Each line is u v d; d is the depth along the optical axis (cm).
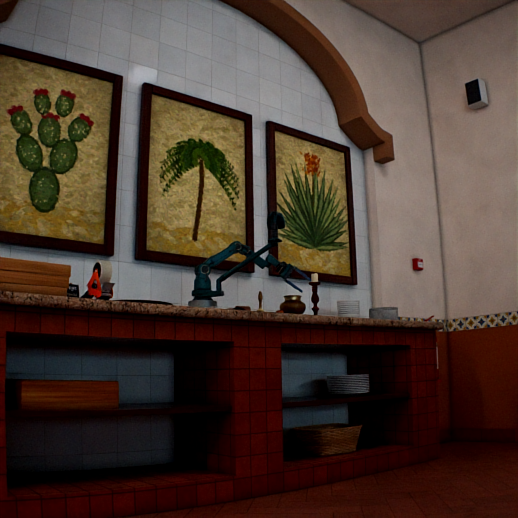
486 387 444.5
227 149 371.4
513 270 437.9
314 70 439.6
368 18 484.8
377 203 446.5
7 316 217.7
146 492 242.0
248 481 276.3
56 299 226.9
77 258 299.0
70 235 296.2
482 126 471.3
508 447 393.2
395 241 453.3
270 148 392.7
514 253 438.6
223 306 353.1
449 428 463.9
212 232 353.9
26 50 291.4
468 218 475.5
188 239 342.2
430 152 507.9
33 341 277.0
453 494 258.1
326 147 431.5
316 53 425.7
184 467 298.7
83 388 244.1
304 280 398.6
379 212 446.2
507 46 455.1
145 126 333.1
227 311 279.0
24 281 231.9
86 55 319.1
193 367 309.9
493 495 246.2
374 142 447.1
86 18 322.1
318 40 415.3
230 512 245.2
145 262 324.4
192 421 305.7
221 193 362.8
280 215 296.8
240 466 274.9
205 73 372.7
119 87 325.7
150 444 307.7
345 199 435.3
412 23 497.5
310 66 438.2
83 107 311.3
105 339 262.1
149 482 253.2
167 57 355.3
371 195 450.7
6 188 277.5
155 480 258.7
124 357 307.0
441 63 509.5
